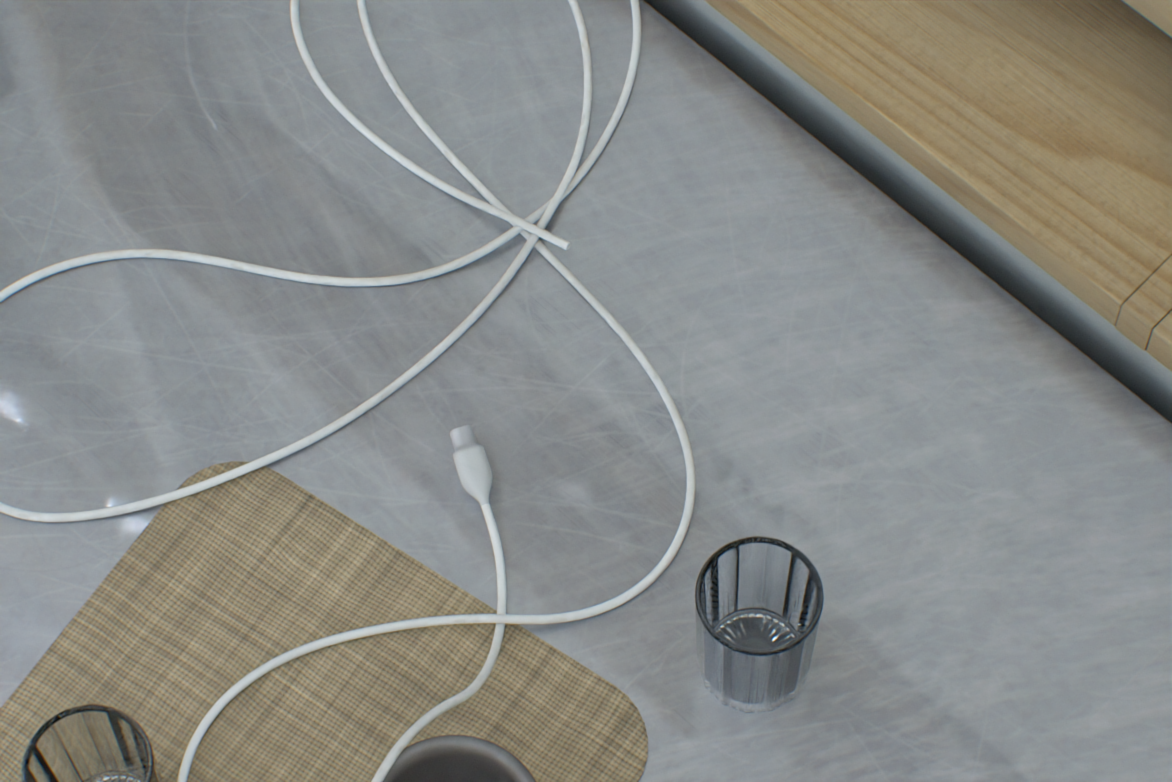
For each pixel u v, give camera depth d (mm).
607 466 1140
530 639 1109
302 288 1174
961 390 1152
